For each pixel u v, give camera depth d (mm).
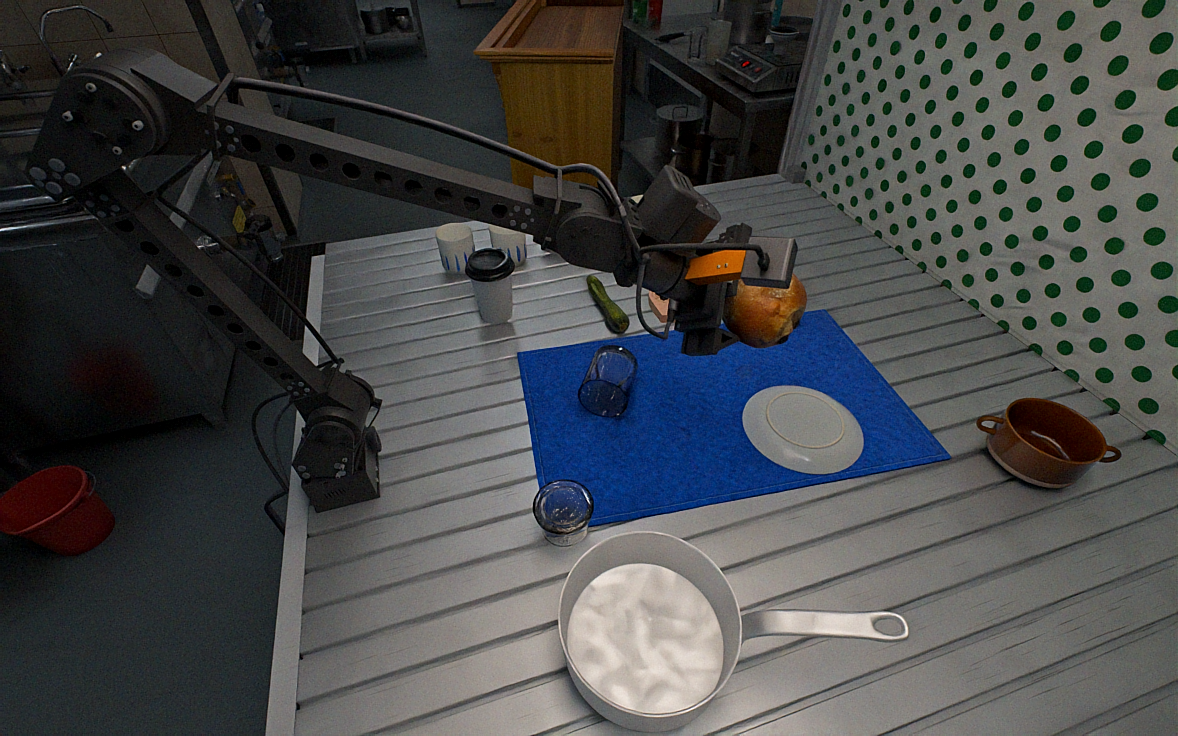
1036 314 1005
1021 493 800
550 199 521
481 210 523
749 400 928
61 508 1761
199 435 2063
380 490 817
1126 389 893
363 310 1138
